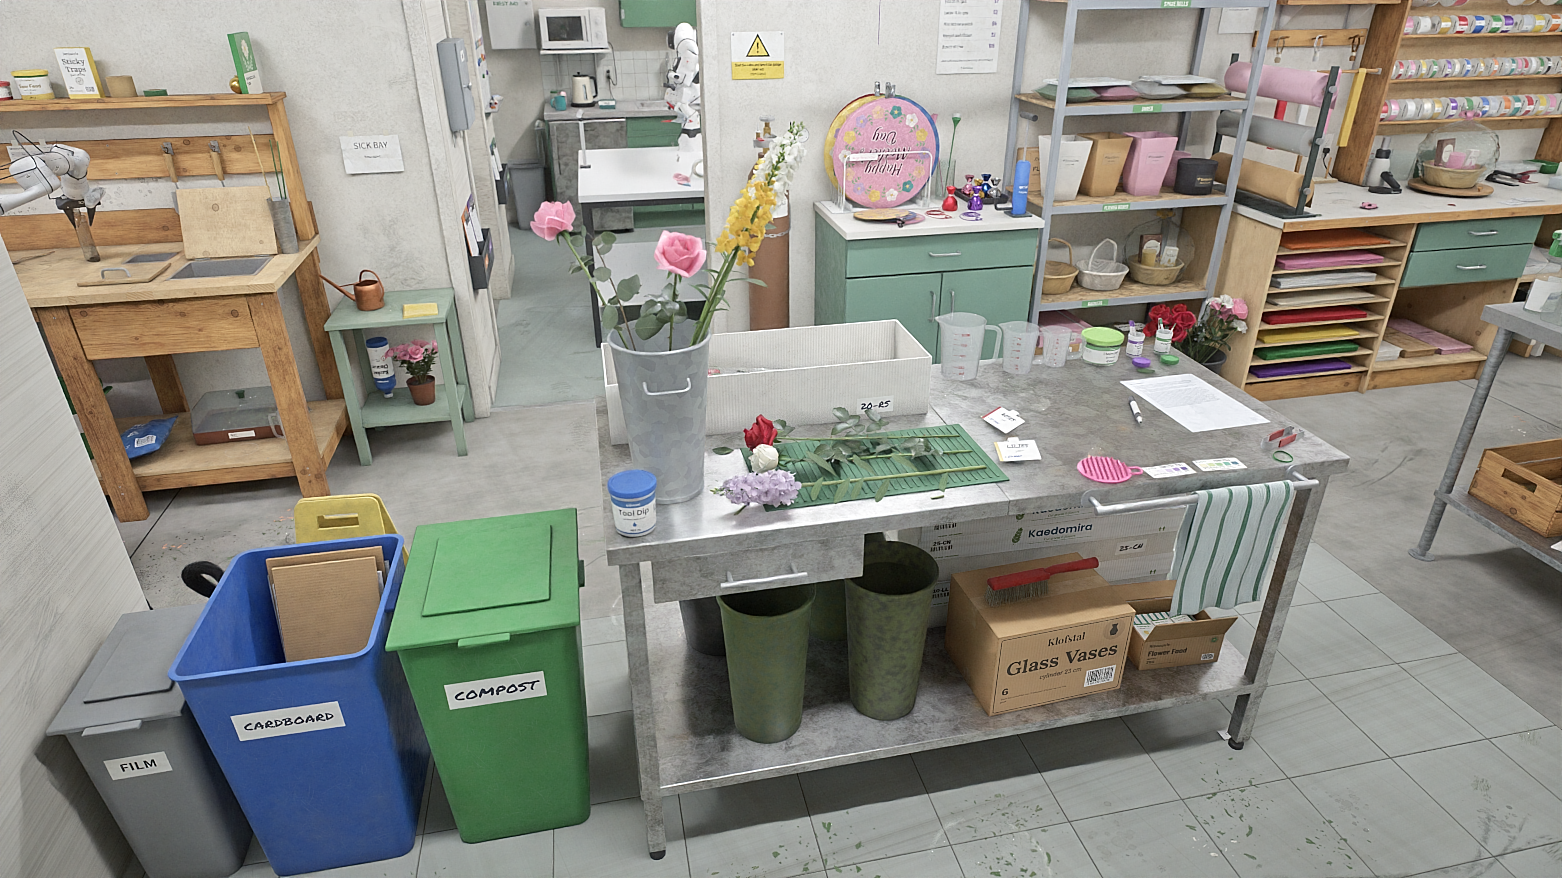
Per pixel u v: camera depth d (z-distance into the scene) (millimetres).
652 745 1951
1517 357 4803
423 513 3458
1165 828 2187
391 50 3478
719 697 2259
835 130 3839
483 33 6777
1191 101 3818
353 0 3381
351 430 4025
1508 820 2205
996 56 3979
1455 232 4073
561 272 6184
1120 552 2512
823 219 3982
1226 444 2050
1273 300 4127
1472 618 2886
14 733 1767
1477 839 2158
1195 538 1916
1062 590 2246
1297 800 2259
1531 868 2088
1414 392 4413
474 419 4176
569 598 1955
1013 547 2422
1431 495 3556
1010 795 2275
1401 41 4351
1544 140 4769
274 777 1928
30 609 1852
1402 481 3653
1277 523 1938
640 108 6775
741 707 2092
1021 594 2208
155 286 3088
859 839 2162
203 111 3433
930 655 2395
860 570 1846
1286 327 4317
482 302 4371
